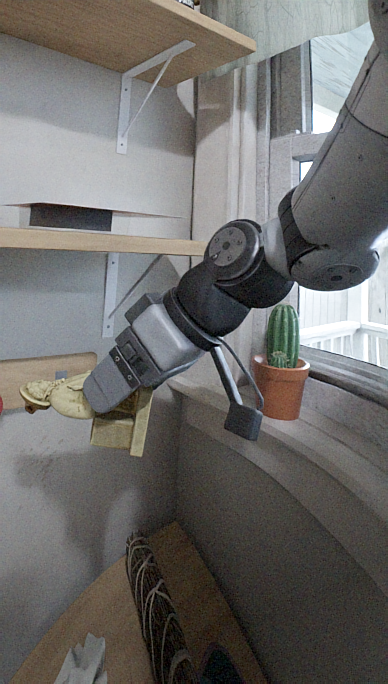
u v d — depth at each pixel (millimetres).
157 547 639
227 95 758
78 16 558
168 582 605
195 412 691
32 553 570
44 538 579
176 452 726
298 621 555
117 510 646
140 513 670
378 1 164
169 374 368
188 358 363
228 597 627
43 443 589
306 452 493
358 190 230
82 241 419
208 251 376
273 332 578
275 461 552
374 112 194
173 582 606
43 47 660
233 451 629
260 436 576
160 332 351
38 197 628
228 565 625
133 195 731
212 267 357
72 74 686
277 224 346
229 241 359
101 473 636
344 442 500
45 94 653
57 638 556
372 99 193
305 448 494
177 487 717
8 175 605
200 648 567
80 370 618
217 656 565
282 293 352
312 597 539
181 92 826
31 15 564
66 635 557
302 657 556
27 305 601
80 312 648
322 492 504
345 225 257
